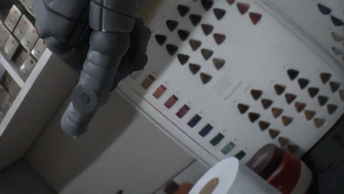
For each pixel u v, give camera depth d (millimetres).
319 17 426
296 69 516
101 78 119
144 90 653
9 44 539
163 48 634
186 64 613
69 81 691
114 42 118
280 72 531
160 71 637
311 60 503
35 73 503
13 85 545
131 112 699
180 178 644
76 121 122
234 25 572
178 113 616
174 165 652
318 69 496
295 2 457
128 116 702
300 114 508
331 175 335
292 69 518
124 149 706
